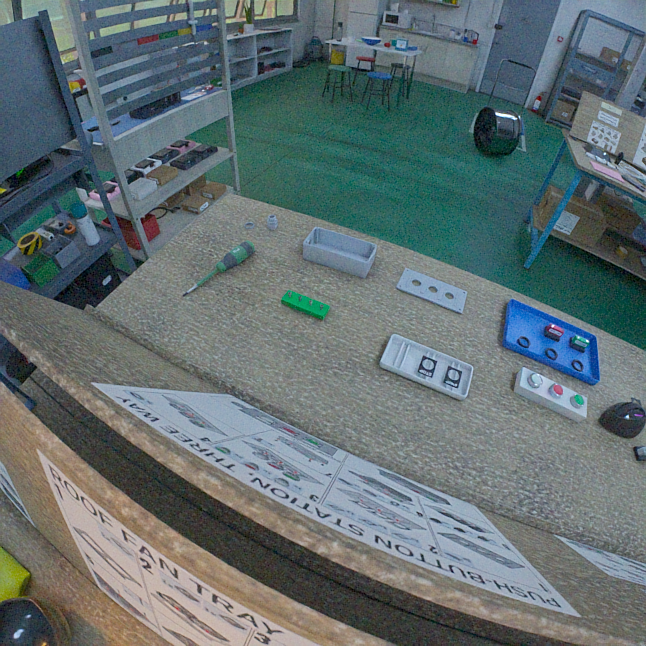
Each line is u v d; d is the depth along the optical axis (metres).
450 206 2.494
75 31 0.814
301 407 0.567
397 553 0.197
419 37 4.775
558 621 0.150
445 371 0.622
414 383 0.606
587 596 0.200
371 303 0.719
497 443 0.539
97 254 1.267
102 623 0.332
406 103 4.257
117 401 0.246
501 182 2.890
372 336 0.666
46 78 0.769
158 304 0.685
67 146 1.311
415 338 0.669
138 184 1.617
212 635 0.223
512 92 5.158
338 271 0.774
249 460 0.268
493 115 3.189
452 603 0.163
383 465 0.484
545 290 1.981
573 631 0.144
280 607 0.159
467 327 0.695
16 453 0.254
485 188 2.764
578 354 0.664
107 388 0.262
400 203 2.451
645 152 1.571
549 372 0.635
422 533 0.253
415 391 0.596
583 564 0.294
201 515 0.447
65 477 0.204
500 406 0.583
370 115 3.743
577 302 1.940
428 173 2.825
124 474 0.470
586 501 0.470
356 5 4.667
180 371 0.533
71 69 2.453
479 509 0.435
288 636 0.165
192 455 0.222
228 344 0.635
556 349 0.669
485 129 3.349
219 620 0.197
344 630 0.154
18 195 0.852
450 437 0.544
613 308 1.939
